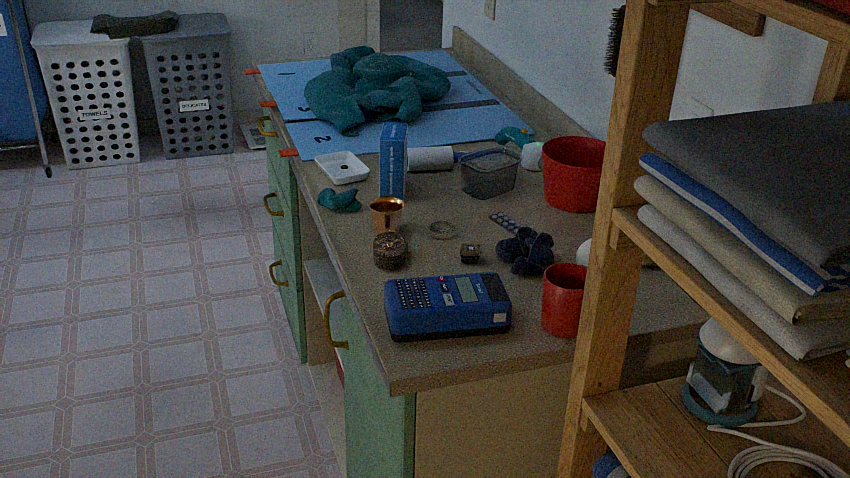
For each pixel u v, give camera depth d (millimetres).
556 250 1555
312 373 2445
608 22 1738
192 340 2737
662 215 990
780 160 868
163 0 3932
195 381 2560
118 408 2445
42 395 2484
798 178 834
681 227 934
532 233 1526
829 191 814
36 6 3771
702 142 909
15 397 2472
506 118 2099
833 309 783
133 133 3803
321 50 4298
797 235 749
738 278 848
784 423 1185
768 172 844
